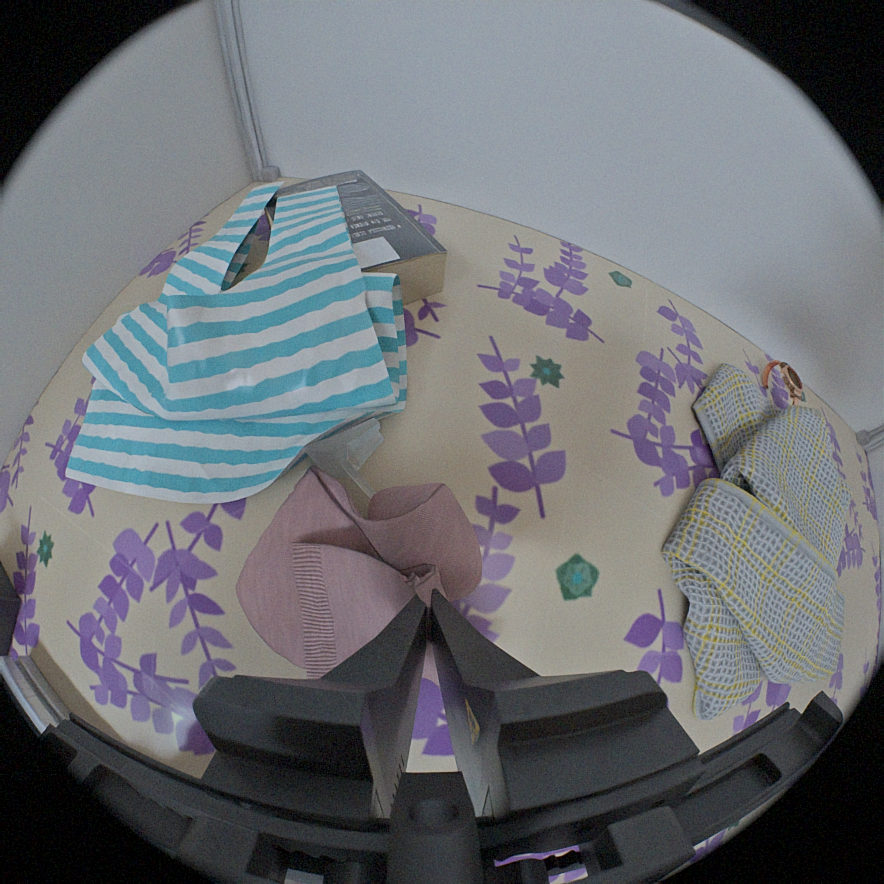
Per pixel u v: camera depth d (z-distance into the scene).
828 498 0.150
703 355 0.260
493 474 0.194
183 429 0.180
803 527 0.140
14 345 0.141
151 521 0.160
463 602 0.162
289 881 0.067
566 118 0.198
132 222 0.216
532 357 0.234
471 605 0.161
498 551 0.175
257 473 0.171
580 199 0.262
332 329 0.172
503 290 0.263
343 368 0.175
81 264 0.183
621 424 0.216
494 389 0.219
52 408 0.181
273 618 0.144
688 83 0.121
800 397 0.207
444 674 0.077
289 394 0.170
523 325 0.247
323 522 0.165
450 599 0.132
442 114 0.232
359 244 0.207
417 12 0.141
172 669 0.126
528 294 0.264
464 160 0.271
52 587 0.125
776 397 0.253
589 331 0.252
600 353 0.243
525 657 0.150
